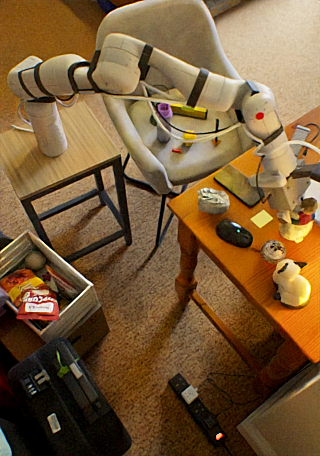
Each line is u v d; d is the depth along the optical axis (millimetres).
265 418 1324
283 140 980
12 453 1036
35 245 1611
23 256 1617
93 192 2023
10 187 2203
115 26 1611
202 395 1700
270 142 965
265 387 1496
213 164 1679
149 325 1839
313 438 1067
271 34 2779
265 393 1535
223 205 1187
